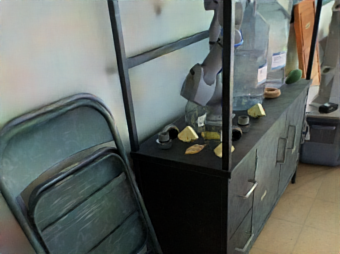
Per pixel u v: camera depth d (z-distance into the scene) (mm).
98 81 1135
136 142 1286
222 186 1172
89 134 1090
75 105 1002
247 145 1279
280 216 2038
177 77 1555
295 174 2292
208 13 1664
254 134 1359
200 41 1660
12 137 854
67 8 969
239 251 1502
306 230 1914
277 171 1793
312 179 2362
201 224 1327
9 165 868
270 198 1799
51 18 933
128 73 1155
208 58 1161
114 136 1143
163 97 1494
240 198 1328
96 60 1106
